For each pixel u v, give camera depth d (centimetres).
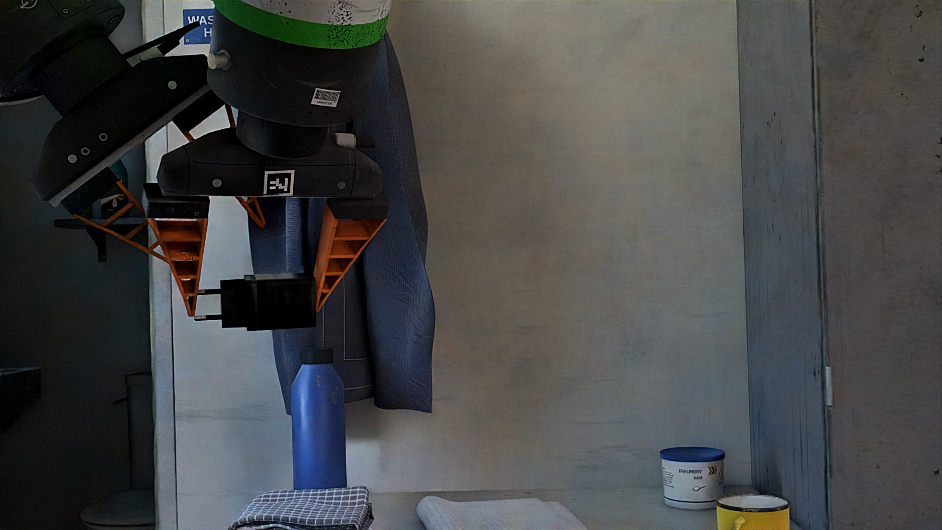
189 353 184.0
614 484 180.9
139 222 350.6
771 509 122.4
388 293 170.3
